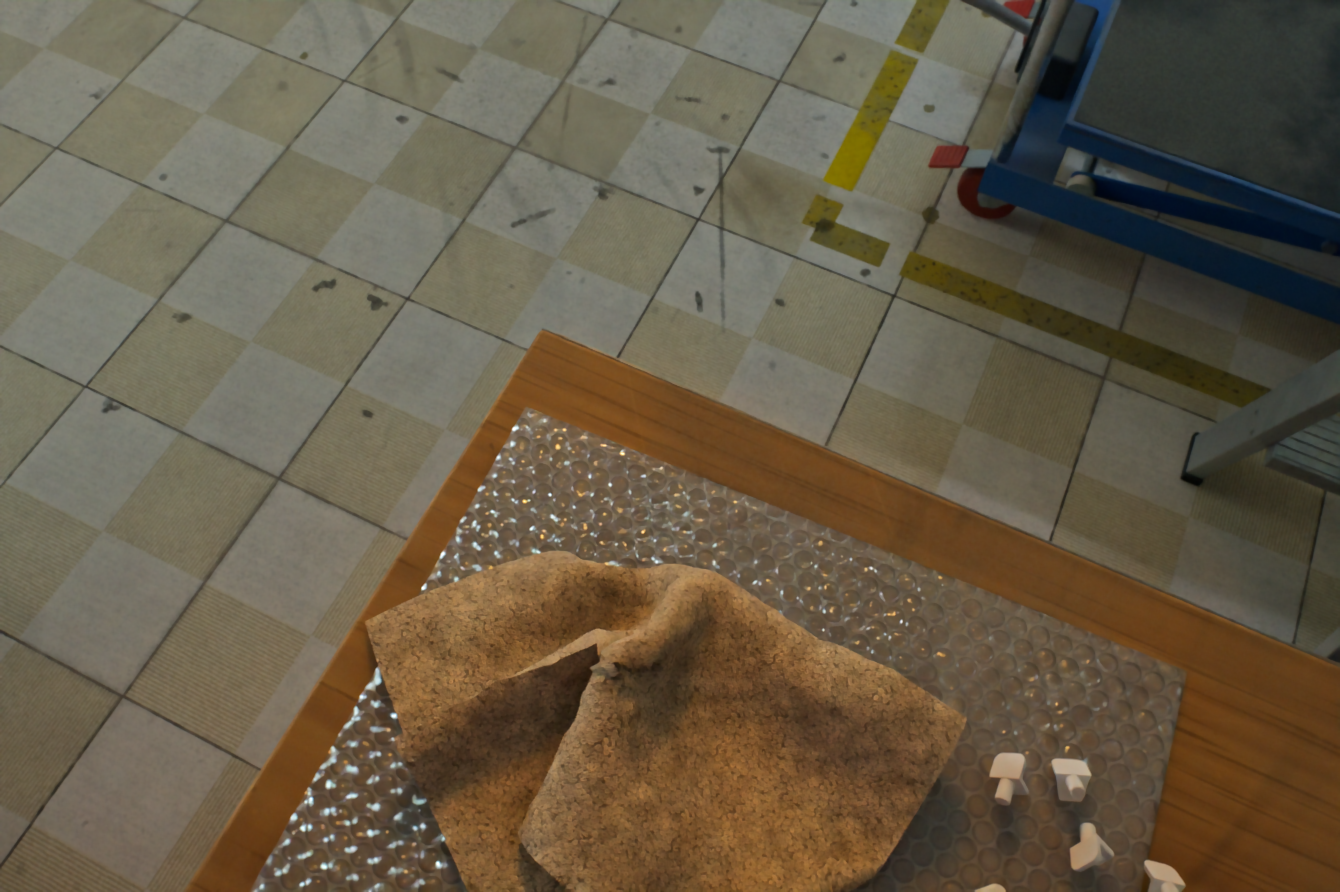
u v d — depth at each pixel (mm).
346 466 1417
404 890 446
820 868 439
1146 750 479
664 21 1809
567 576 489
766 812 455
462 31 1787
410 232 1595
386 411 1456
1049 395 1491
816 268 1581
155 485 1398
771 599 507
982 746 478
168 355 1488
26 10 1786
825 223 1619
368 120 1693
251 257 1567
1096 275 1587
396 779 466
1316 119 1359
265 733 1256
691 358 1505
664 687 463
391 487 1404
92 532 1366
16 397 1453
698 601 470
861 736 453
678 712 465
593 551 516
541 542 518
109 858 1190
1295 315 1562
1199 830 464
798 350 1515
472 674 480
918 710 451
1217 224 1446
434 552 514
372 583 1343
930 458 1441
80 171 1633
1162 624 506
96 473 1404
